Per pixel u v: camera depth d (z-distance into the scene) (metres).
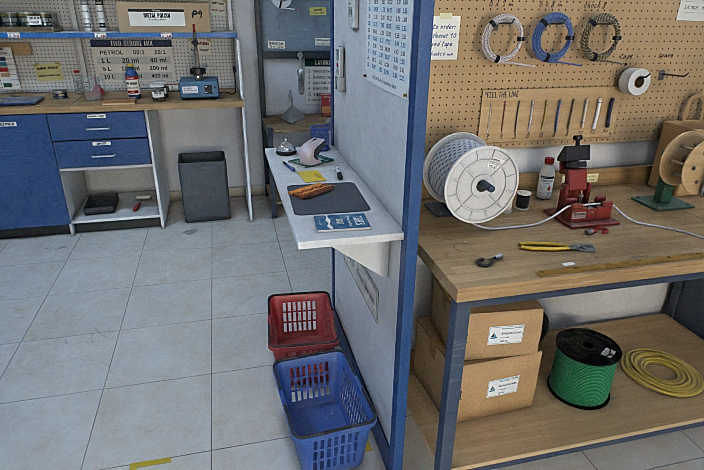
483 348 1.699
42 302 2.858
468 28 1.680
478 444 1.694
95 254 3.402
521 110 1.837
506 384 1.774
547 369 2.046
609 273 1.393
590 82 1.865
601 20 1.697
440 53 1.691
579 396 1.839
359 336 2.124
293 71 4.154
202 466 1.867
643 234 1.616
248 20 3.926
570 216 1.666
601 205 1.684
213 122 4.164
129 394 2.202
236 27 3.926
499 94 1.792
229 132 4.226
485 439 1.714
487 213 1.588
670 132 1.944
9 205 3.466
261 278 3.136
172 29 3.598
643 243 1.555
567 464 1.895
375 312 1.819
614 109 1.927
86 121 3.373
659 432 1.797
